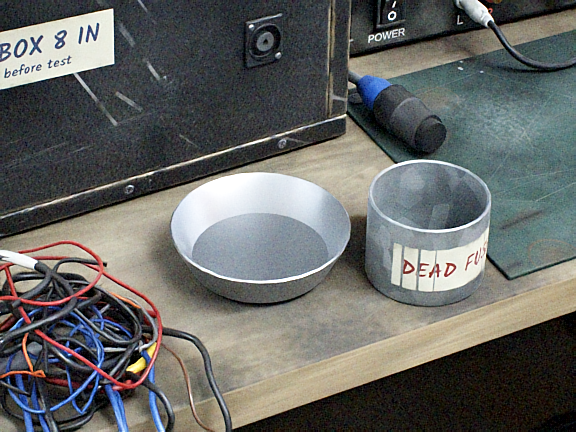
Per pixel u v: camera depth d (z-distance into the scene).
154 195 1.020
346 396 1.775
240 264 0.950
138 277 0.952
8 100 0.927
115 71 0.954
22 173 0.957
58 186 0.976
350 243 0.982
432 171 0.963
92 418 0.853
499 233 0.988
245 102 1.016
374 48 1.159
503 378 1.803
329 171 1.044
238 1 0.974
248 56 0.995
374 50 1.171
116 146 0.982
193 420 0.872
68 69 0.937
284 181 0.988
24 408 0.831
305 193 0.984
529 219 1.000
